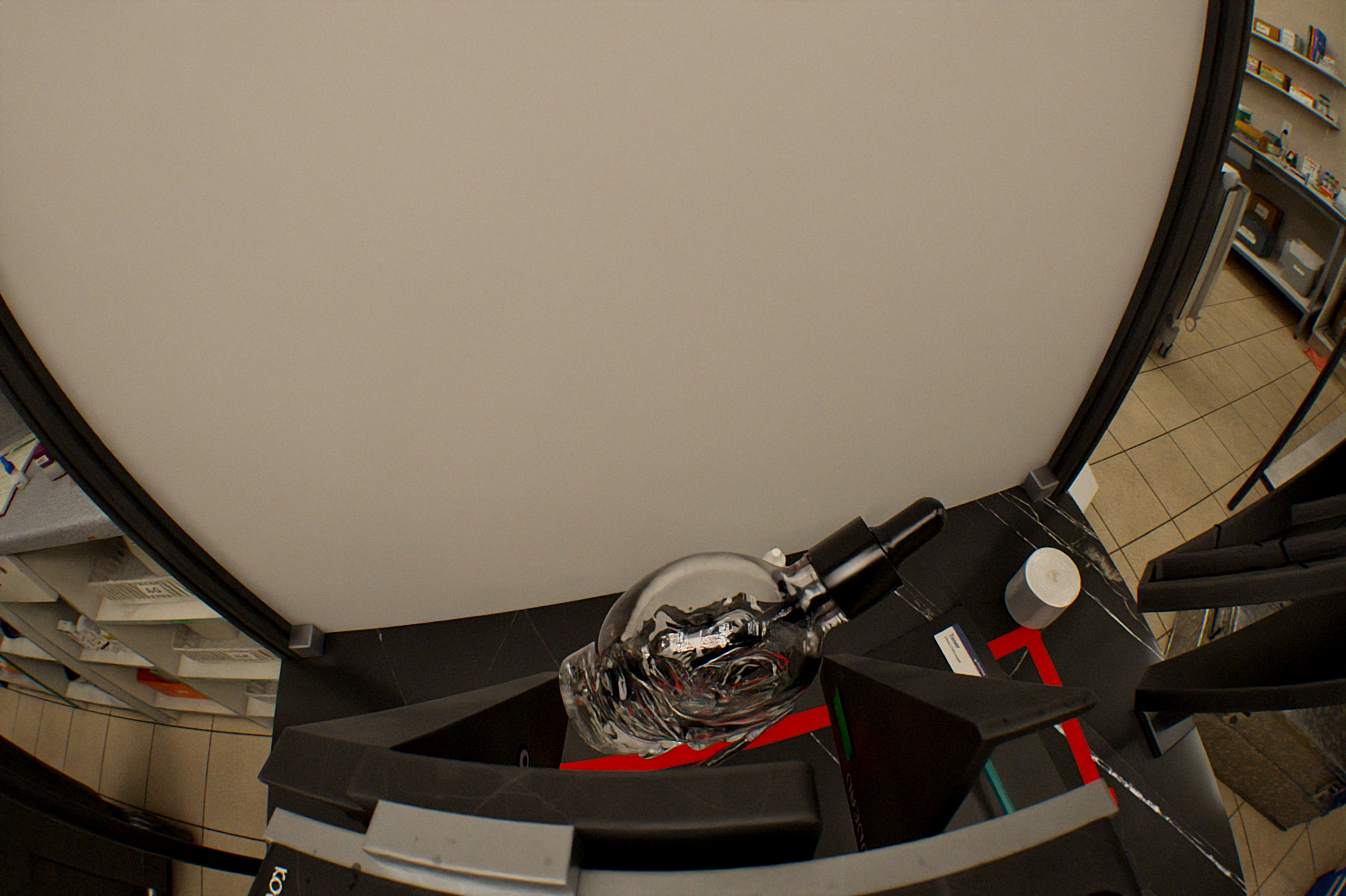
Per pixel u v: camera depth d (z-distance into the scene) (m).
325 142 0.195
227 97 0.165
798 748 0.385
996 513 0.510
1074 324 0.363
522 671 0.457
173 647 0.783
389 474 0.345
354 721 0.069
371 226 0.229
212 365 0.256
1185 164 0.250
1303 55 1.047
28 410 0.203
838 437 0.401
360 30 0.166
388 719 0.073
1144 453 1.377
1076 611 0.415
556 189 0.237
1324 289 1.558
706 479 0.406
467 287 0.263
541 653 0.468
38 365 0.205
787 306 0.308
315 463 0.325
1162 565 0.067
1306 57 0.983
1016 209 0.280
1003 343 0.362
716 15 0.191
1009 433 0.450
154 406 0.262
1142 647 0.367
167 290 0.217
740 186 0.251
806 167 0.248
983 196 0.271
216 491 0.324
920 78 0.219
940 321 0.336
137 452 0.282
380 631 0.491
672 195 0.250
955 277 0.311
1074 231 0.296
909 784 0.070
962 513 0.517
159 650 0.791
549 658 0.465
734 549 0.487
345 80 0.179
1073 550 0.460
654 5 0.185
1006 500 0.518
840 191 0.260
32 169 0.136
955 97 0.226
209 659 0.851
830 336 0.329
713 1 0.187
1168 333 1.572
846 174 0.254
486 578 0.453
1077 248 0.307
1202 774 0.254
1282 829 0.404
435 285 0.259
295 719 0.420
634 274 0.277
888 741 0.082
